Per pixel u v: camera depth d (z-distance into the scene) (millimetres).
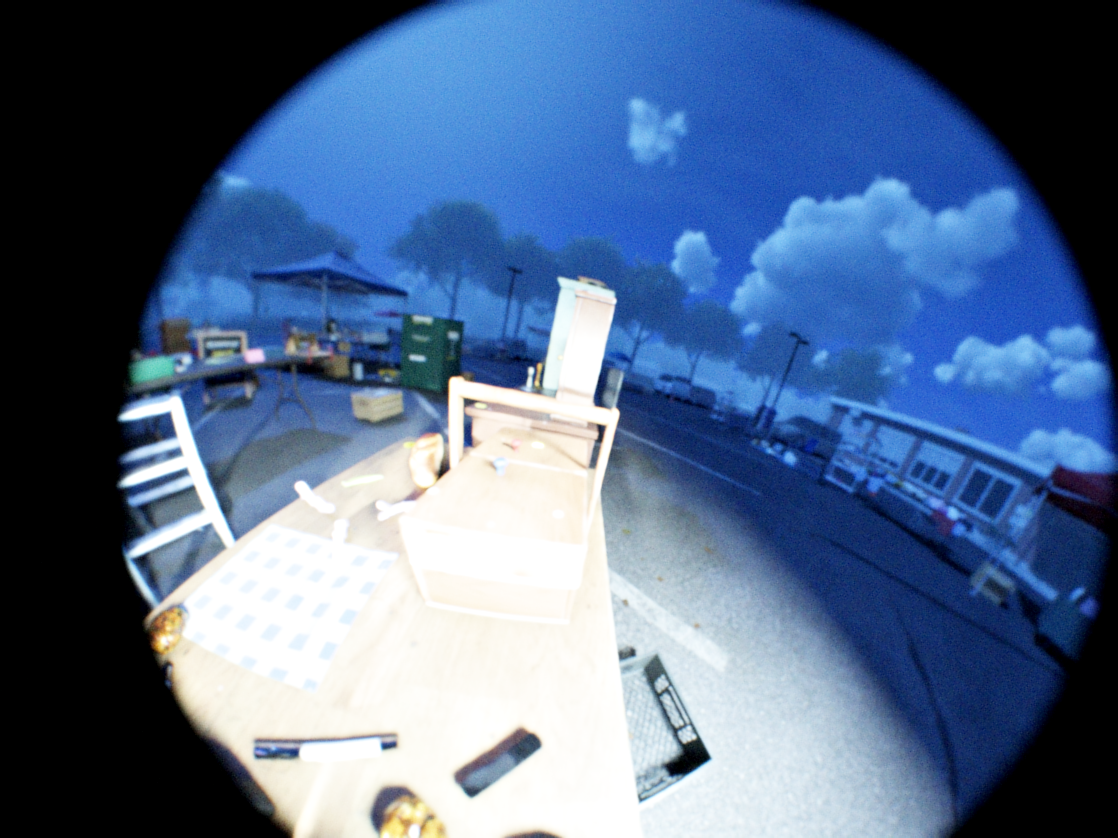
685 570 1428
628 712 657
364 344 2934
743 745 573
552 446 441
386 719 121
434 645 200
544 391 1327
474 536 201
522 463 351
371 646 168
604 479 2323
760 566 1620
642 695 719
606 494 2066
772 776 465
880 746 483
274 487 868
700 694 751
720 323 25668
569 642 257
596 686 216
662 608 1127
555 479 332
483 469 302
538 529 230
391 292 4919
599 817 106
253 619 111
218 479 645
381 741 100
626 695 712
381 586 230
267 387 1921
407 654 180
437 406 3013
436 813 76
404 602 227
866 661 909
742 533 2015
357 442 1627
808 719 650
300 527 234
